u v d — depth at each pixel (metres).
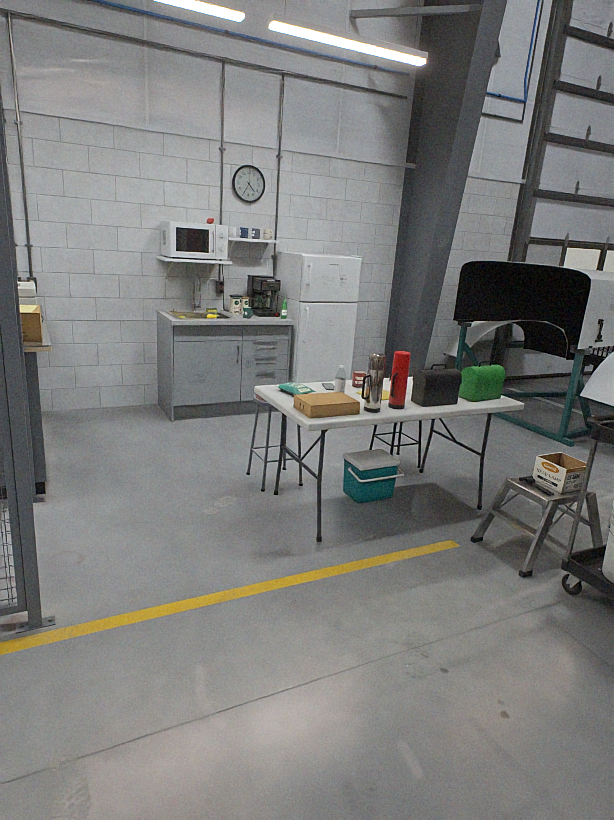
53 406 4.969
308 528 3.252
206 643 2.291
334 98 5.267
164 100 4.646
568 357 6.711
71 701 1.976
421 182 5.770
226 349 4.912
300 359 5.191
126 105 4.536
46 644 2.232
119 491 3.552
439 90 5.436
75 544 2.935
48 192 4.475
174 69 4.612
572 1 6.048
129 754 1.793
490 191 6.373
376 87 5.417
